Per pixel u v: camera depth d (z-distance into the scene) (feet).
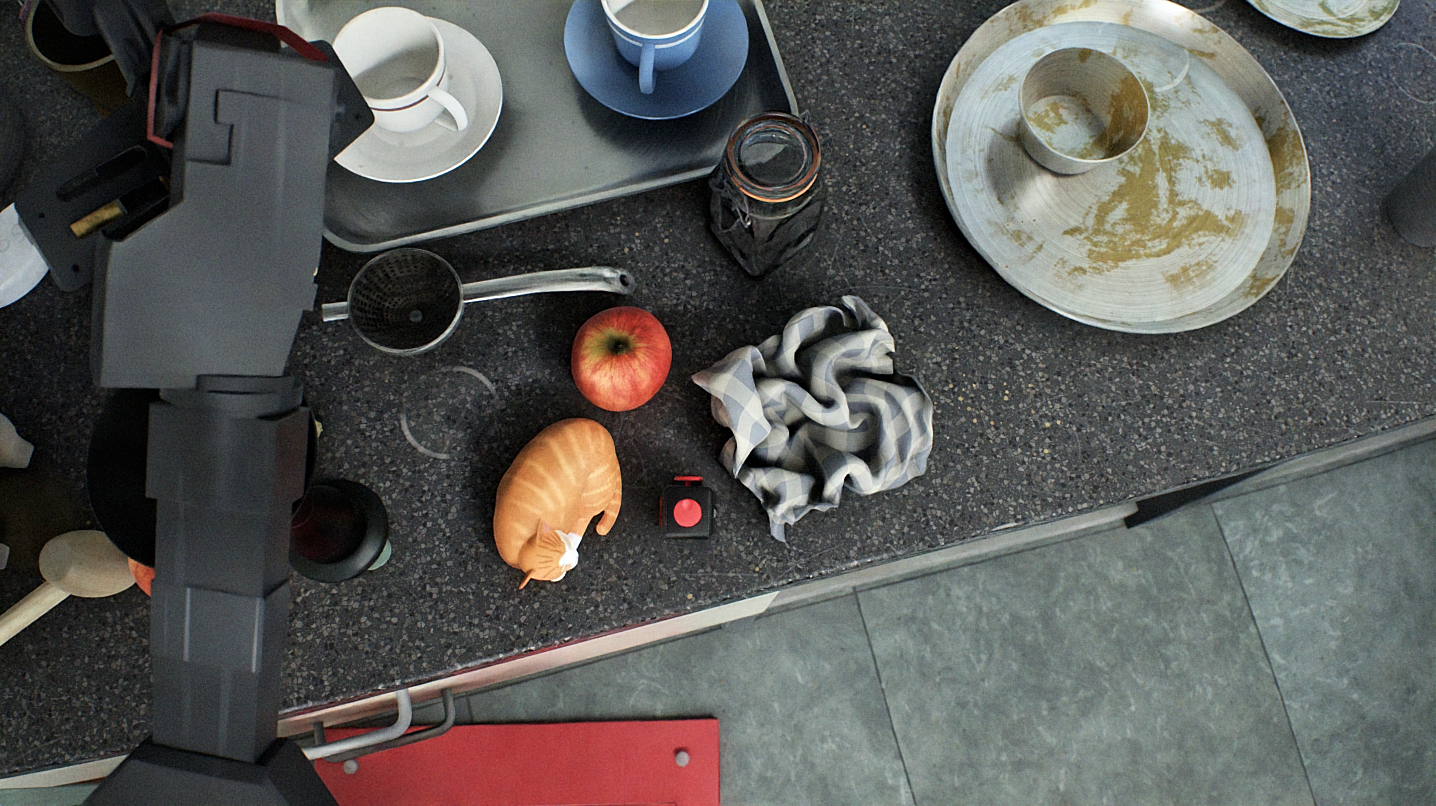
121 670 2.064
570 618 2.139
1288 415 2.350
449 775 4.504
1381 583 4.997
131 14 1.263
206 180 1.067
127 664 2.068
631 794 4.517
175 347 1.085
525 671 3.061
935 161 2.413
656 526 2.204
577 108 2.492
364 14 2.269
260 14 2.534
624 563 2.178
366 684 2.083
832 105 2.534
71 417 2.213
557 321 2.332
